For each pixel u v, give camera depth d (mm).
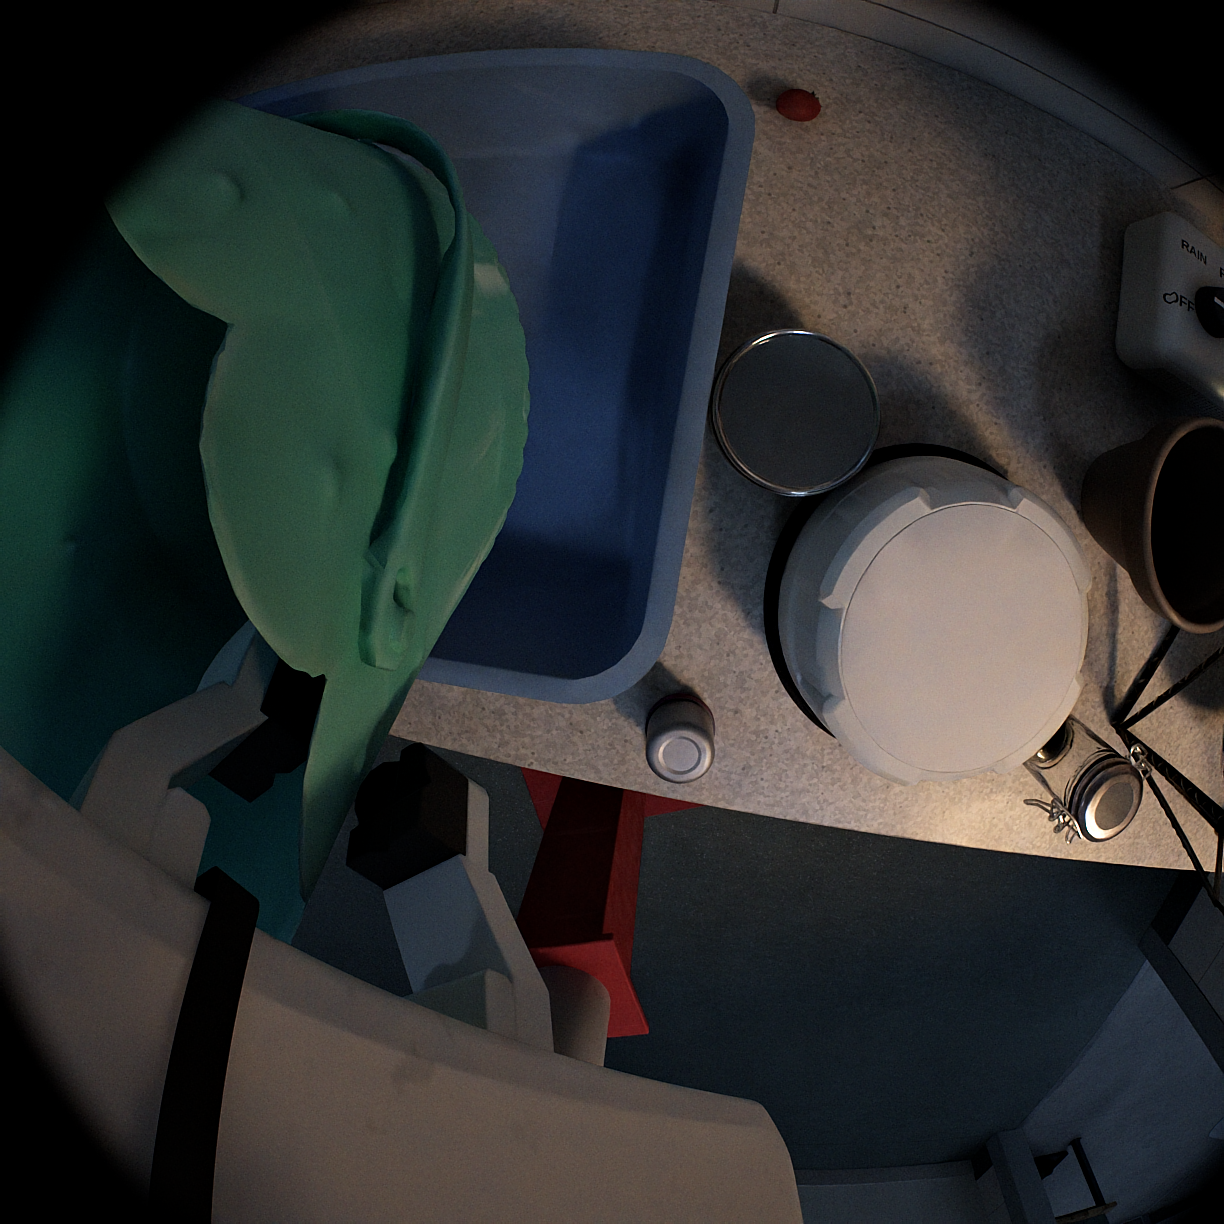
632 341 325
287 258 58
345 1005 51
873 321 321
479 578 368
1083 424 333
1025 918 1504
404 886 95
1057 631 297
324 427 65
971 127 271
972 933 1514
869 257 308
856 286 315
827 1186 1834
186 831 51
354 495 73
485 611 344
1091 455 339
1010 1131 1870
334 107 215
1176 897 1460
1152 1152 2156
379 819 95
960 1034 1650
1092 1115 1904
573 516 356
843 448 299
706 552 366
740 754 405
